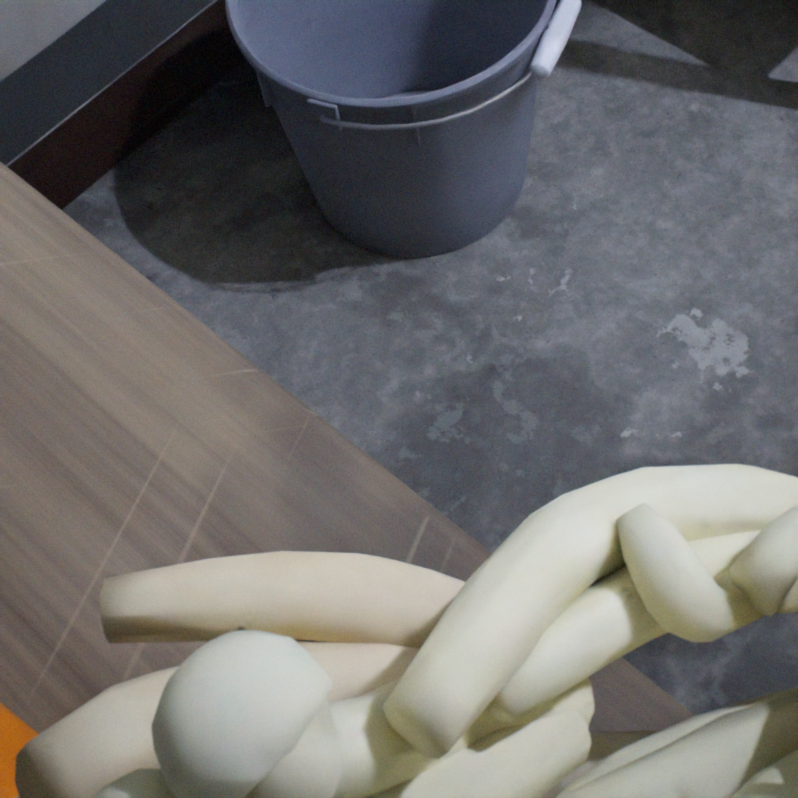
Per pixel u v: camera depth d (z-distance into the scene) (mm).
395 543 273
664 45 1518
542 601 99
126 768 100
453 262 1381
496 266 1373
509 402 1284
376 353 1329
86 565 277
